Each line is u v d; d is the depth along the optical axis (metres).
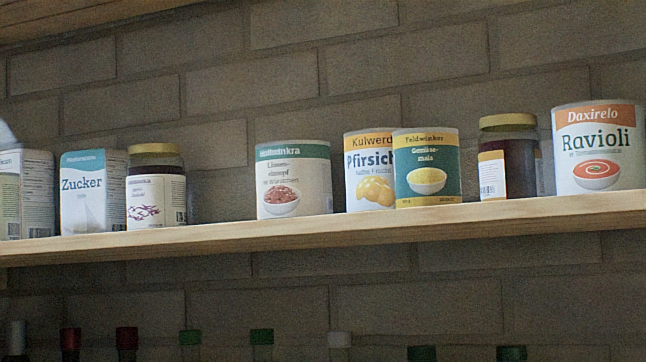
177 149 1.517
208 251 1.409
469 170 1.345
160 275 1.601
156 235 1.146
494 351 1.309
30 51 1.791
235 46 1.558
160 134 1.622
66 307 1.706
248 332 1.508
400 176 1.068
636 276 1.225
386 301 1.394
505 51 1.332
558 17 1.298
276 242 1.211
